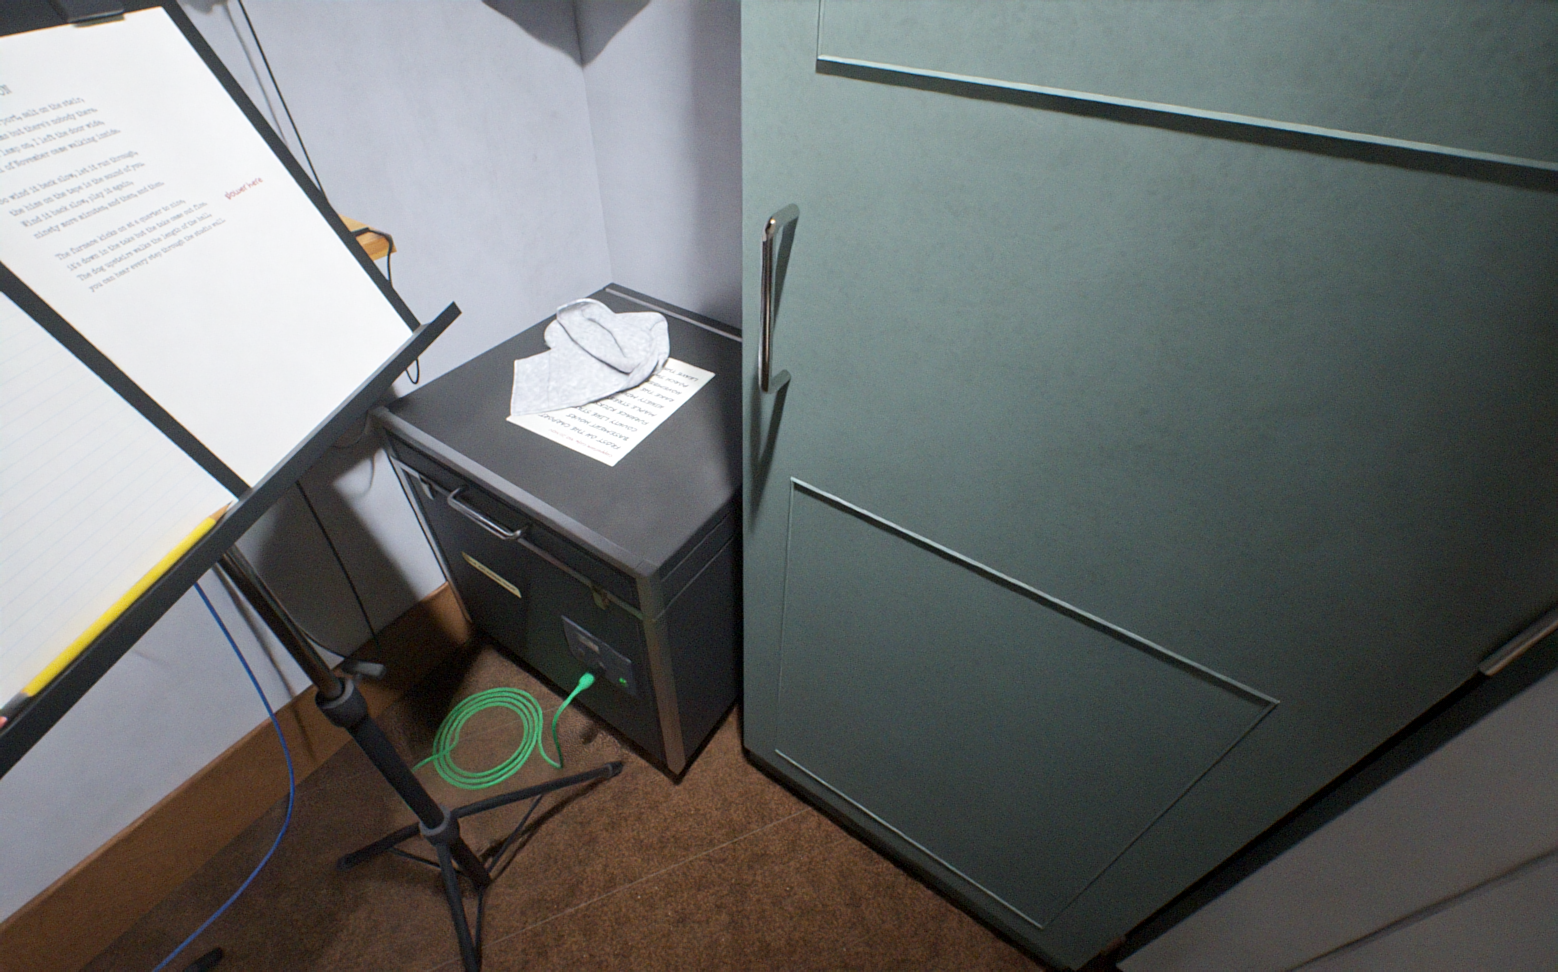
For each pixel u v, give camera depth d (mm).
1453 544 410
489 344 1252
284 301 534
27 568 371
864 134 478
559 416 1078
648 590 853
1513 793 548
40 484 382
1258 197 372
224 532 420
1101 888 829
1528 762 527
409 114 976
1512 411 361
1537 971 627
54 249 406
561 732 1344
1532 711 505
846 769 1047
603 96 1196
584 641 1098
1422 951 691
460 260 1135
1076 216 429
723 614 1096
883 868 1168
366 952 1071
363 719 723
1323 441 420
